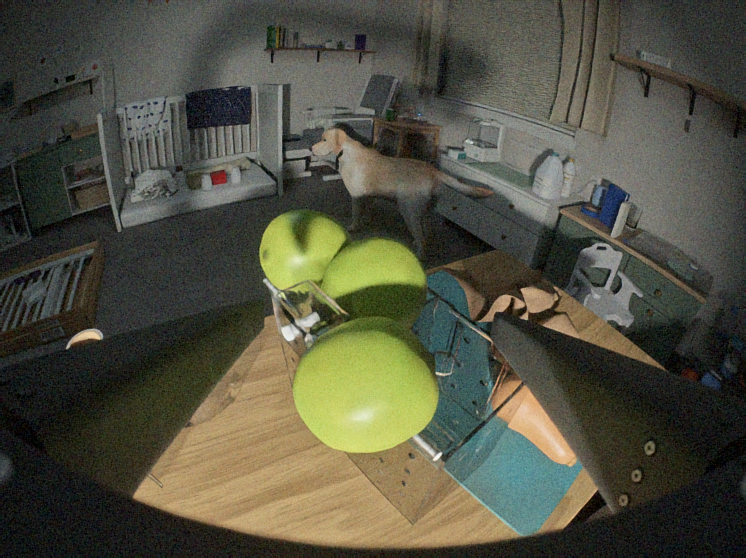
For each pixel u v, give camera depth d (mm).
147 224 2282
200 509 243
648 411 52
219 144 3058
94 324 1373
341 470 301
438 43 2391
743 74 726
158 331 85
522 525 248
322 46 2891
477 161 2229
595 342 472
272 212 2525
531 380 109
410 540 244
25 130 1771
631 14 1150
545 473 294
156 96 2453
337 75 3289
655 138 1367
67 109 1975
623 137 1543
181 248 2022
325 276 219
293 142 2995
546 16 1670
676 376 62
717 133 1017
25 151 1866
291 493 275
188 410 82
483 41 2193
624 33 1253
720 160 1053
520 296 437
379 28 3084
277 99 2362
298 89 3171
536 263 1918
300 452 312
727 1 567
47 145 1937
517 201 1845
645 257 1277
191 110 2583
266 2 2467
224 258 1959
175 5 2043
